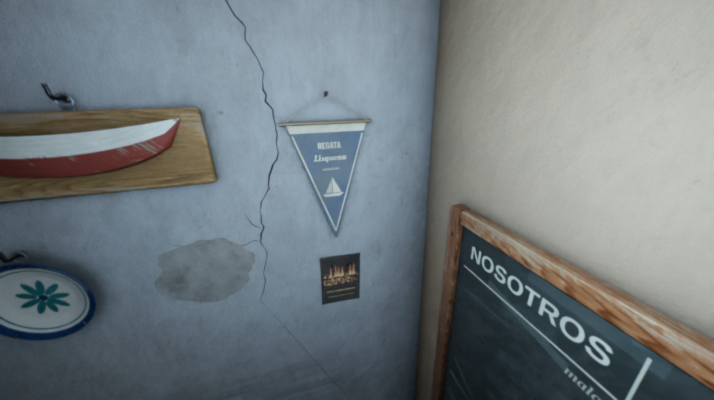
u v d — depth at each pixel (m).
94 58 0.385
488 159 0.419
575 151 0.287
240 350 0.640
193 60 0.419
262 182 0.516
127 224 0.474
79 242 0.462
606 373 0.269
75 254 0.467
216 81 0.437
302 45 0.454
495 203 0.416
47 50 0.368
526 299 0.359
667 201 0.219
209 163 0.463
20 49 0.361
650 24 0.216
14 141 0.349
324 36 0.459
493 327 0.434
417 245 0.684
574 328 0.297
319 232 0.590
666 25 0.207
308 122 0.493
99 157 0.391
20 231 0.432
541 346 0.344
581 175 0.284
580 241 0.293
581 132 0.278
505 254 0.387
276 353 0.676
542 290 0.332
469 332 0.505
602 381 0.274
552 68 0.300
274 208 0.541
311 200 0.558
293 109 0.486
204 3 0.398
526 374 0.376
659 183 0.223
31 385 0.525
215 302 0.577
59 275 0.456
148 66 0.405
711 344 0.197
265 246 0.564
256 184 0.514
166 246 0.506
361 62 0.491
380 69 0.505
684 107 0.203
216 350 0.621
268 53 0.444
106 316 0.520
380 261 0.668
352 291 0.675
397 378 0.856
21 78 0.371
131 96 0.412
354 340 0.740
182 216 0.495
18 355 0.498
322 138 0.513
